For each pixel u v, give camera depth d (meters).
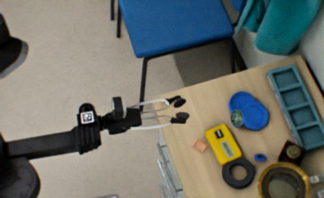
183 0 2.386
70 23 2.897
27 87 2.715
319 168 1.710
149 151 2.549
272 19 1.738
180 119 1.587
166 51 2.294
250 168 1.690
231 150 1.710
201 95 1.837
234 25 2.353
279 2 1.679
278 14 1.718
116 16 2.915
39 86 2.717
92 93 2.695
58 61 2.785
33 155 1.451
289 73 1.868
